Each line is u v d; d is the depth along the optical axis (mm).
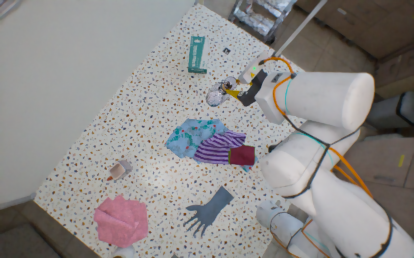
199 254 875
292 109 332
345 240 242
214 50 1122
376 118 1796
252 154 985
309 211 272
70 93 719
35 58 511
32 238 1371
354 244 234
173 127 1002
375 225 226
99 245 849
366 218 231
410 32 1610
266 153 1009
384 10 1600
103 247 849
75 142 945
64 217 863
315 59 2051
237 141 1000
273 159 290
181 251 872
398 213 1026
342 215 241
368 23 1777
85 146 945
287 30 2108
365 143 1570
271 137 1030
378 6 1604
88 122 954
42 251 1348
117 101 1010
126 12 721
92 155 938
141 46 969
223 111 1042
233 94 505
